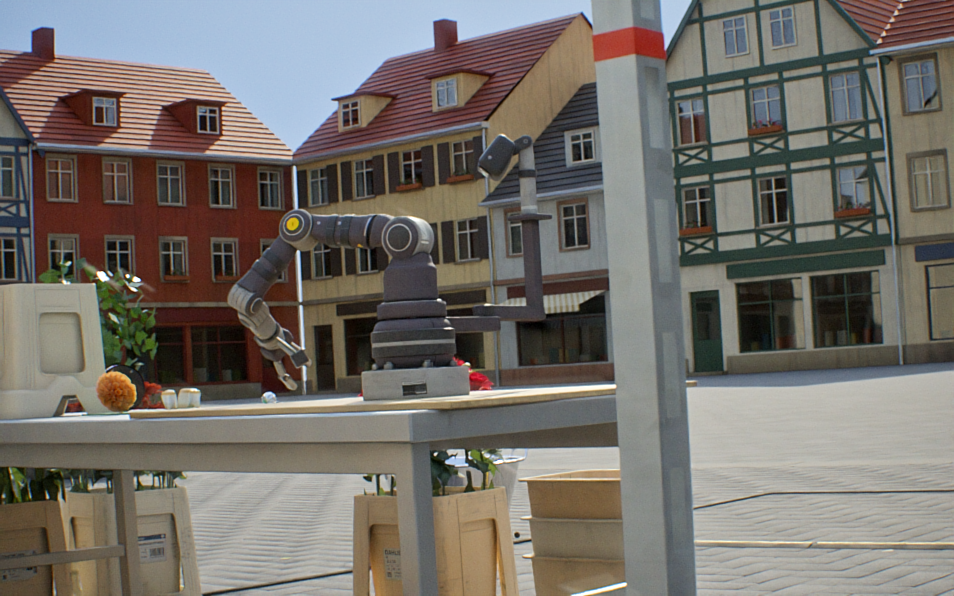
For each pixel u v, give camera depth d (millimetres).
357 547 3182
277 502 7446
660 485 929
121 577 3417
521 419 2213
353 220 2558
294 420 2201
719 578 4012
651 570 933
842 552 4325
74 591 3691
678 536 955
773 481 6964
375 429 2093
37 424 2654
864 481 6580
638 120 938
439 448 2759
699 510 5881
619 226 948
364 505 3176
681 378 949
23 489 3410
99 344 3093
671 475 959
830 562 4153
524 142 2805
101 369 3089
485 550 3167
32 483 3431
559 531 2813
